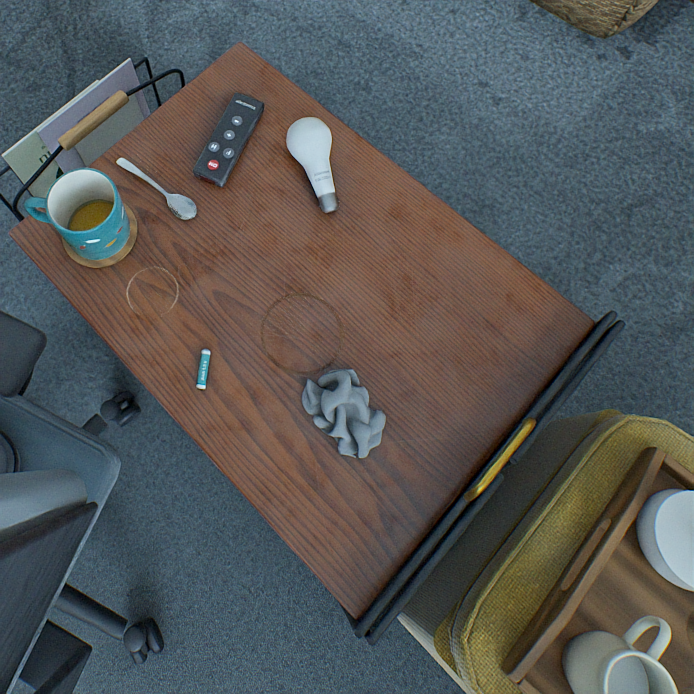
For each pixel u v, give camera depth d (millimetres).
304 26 1561
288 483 694
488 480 624
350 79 1493
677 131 1401
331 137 826
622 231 1313
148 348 761
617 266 1283
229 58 928
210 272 796
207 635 1057
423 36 1534
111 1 1619
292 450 708
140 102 1263
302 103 891
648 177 1359
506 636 697
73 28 1589
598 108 1433
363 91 1478
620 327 716
